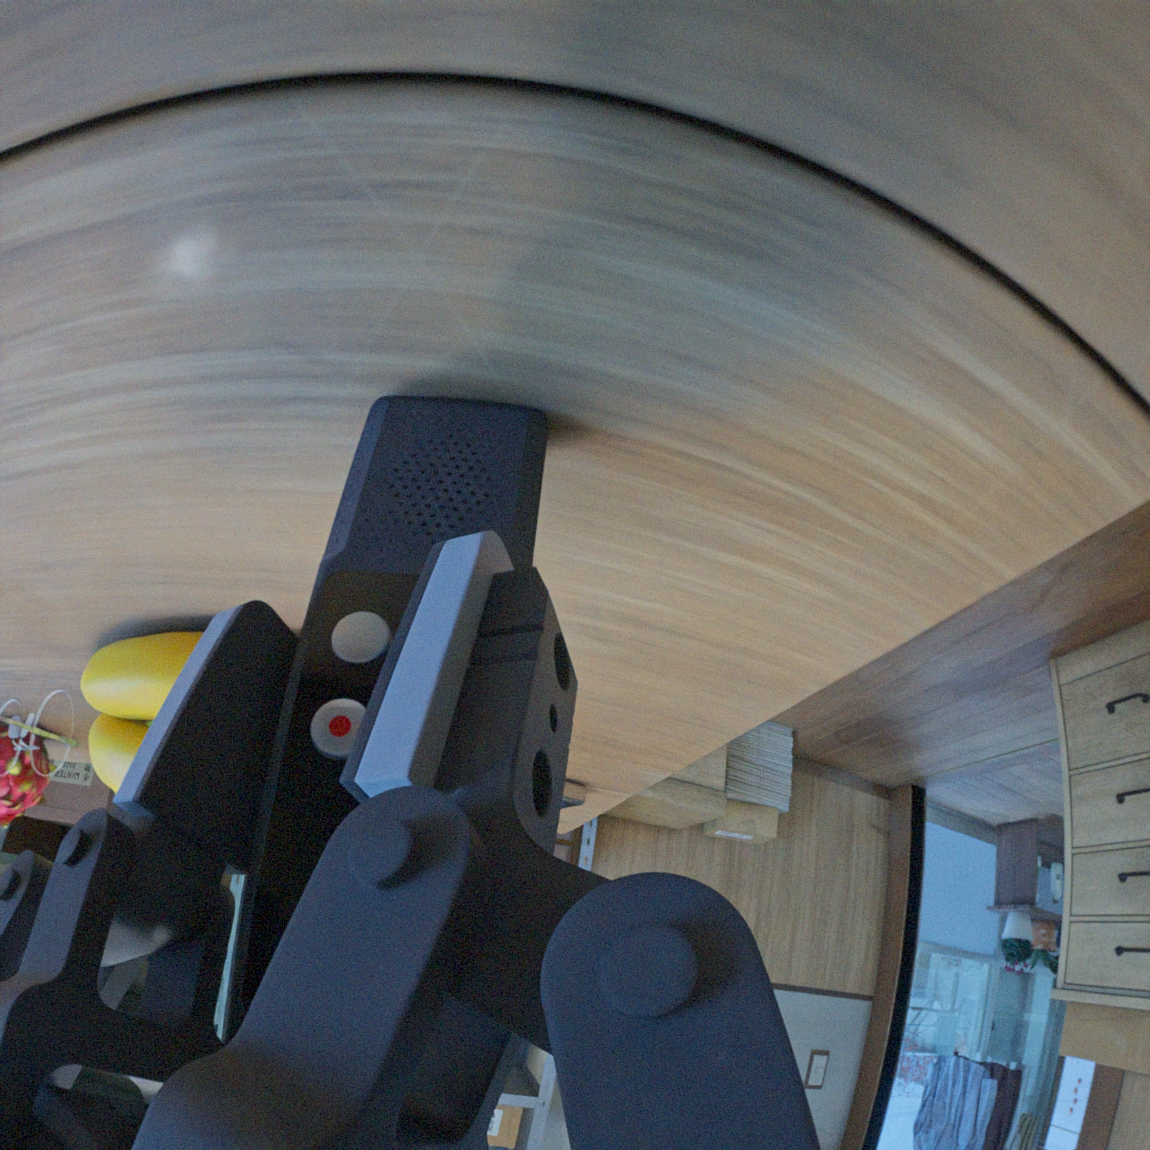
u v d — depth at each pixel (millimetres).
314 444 93
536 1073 1774
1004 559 67
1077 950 672
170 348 66
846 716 1405
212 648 68
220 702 69
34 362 62
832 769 1826
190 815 67
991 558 69
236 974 72
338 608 74
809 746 1703
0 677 258
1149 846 515
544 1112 1363
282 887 72
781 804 1600
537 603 50
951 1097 1602
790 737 1605
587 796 359
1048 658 743
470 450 75
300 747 73
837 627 115
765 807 1598
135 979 1778
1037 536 56
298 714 73
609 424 77
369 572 74
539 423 76
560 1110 1769
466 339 64
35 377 66
